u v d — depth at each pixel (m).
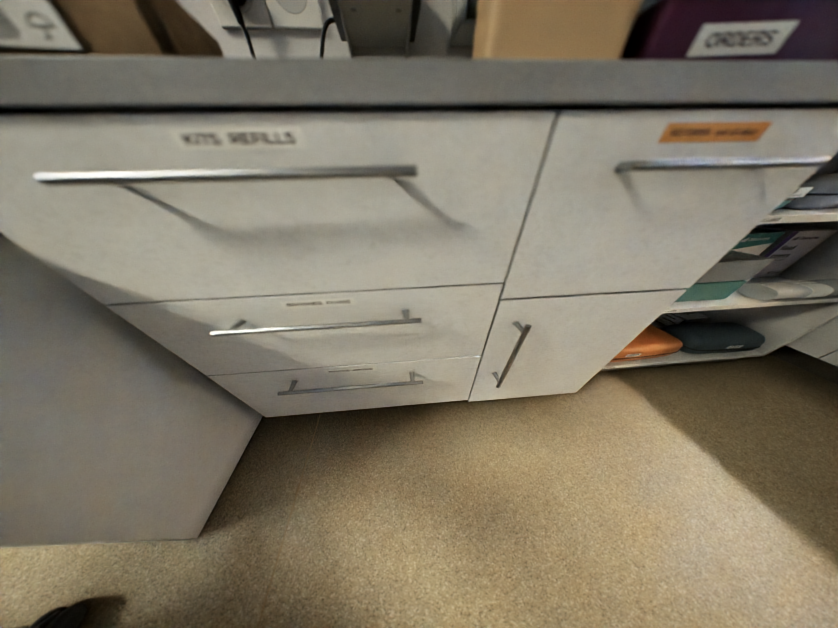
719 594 0.392
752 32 0.202
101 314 0.355
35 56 0.153
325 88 0.176
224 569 0.431
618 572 0.416
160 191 0.219
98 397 0.341
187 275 0.287
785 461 0.569
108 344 0.359
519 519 0.484
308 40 0.396
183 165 0.206
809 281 0.620
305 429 0.673
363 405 0.616
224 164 0.209
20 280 0.283
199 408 0.500
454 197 0.247
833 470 0.550
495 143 0.215
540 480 0.546
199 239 0.256
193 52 0.216
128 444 0.371
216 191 0.223
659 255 0.330
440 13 0.388
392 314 0.370
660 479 0.542
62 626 0.361
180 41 0.201
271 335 0.381
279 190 0.228
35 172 0.201
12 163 0.195
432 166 0.224
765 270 0.723
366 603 0.392
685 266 0.350
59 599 0.404
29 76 0.159
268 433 0.664
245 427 0.629
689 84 0.192
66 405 0.309
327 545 0.456
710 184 0.261
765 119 0.220
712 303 0.604
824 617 0.369
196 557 0.446
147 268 0.275
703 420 0.669
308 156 0.210
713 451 0.594
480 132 0.208
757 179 0.262
